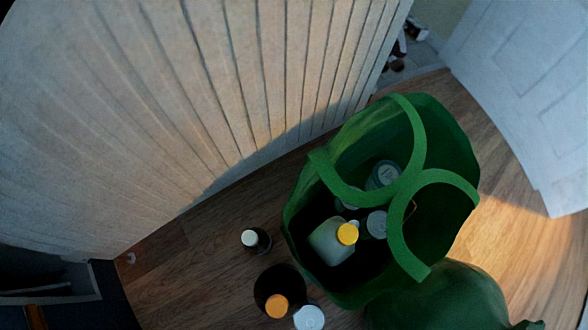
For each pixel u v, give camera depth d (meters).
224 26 0.160
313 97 0.365
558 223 0.694
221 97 0.241
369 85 0.425
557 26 0.234
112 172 0.212
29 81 0.054
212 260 0.565
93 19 0.071
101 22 0.079
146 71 0.146
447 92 0.859
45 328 0.130
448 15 0.759
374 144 0.580
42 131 0.093
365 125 0.449
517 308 0.542
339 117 0.491
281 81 0.283
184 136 0.258
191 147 0.286
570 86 0.327
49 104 0.086
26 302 0.117
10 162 0.069
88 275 0.356
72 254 0.256
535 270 0.599
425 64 0.913
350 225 0.373
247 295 0.543
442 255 0.289
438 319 0.281
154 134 0.218
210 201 0.618
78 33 0.068
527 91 0.560
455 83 0.896
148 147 0.228
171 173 0.304
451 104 0.833
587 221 0.741
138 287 0.511
